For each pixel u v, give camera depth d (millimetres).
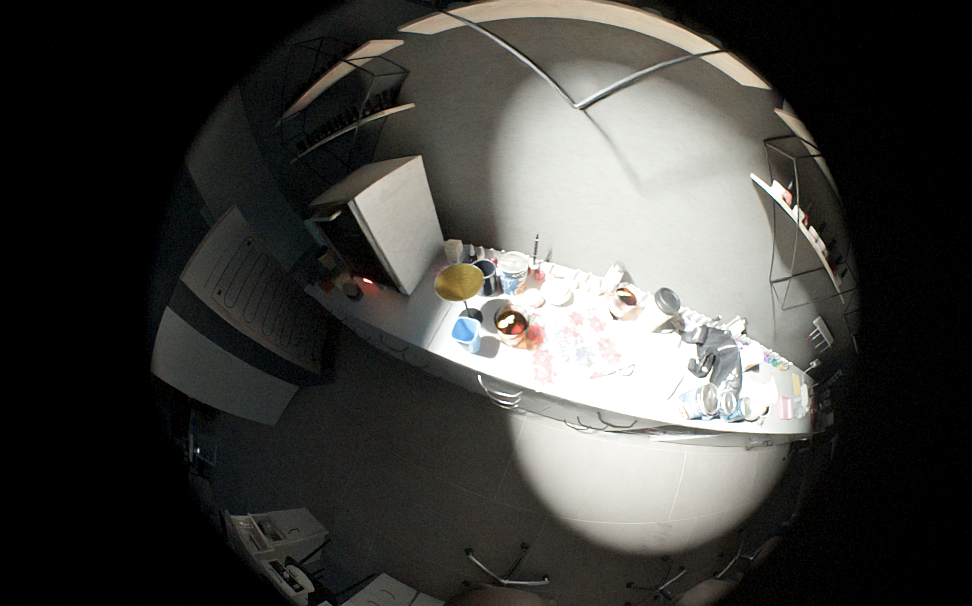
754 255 303
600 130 310
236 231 396
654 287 622
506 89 285
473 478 941
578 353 542
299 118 313
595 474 913
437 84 287
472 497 879
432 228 648
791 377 345
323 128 338
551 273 634
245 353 584
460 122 385
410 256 592
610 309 570
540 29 124
